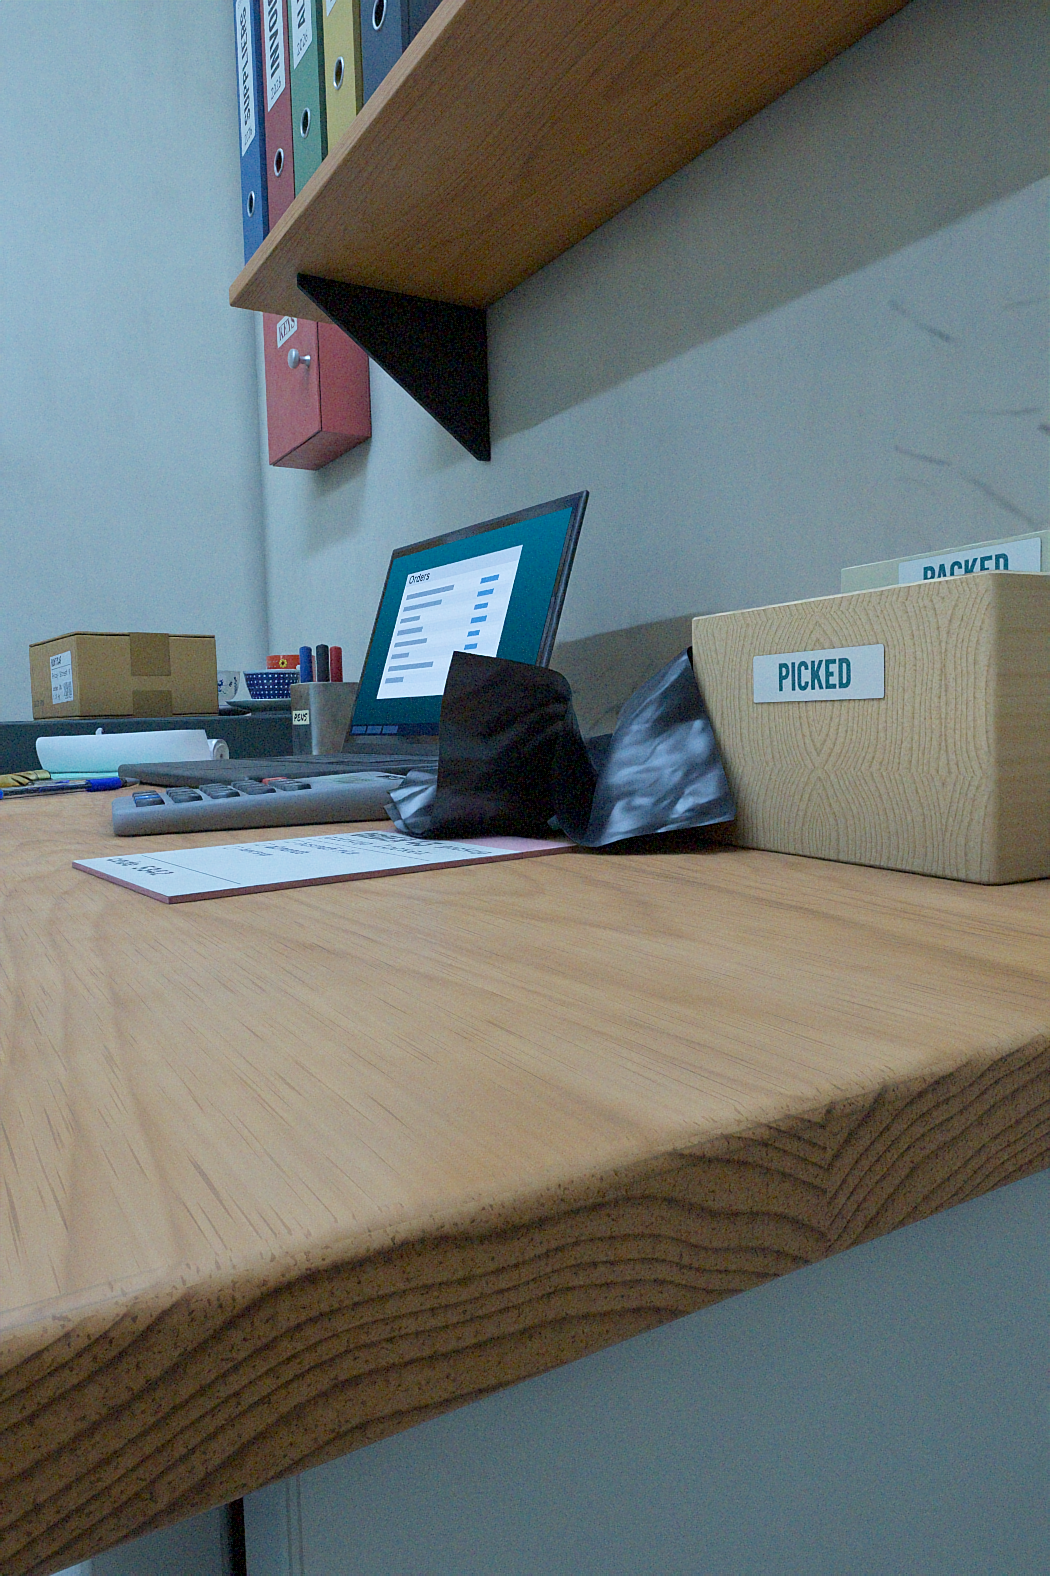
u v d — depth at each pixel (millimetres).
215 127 1908
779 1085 138
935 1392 165
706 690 390
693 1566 140
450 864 347
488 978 199
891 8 711
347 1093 140
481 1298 110
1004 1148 155
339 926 253
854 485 773
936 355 707
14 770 1212
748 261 853
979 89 669
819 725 338
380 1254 104
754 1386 144
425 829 409
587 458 1063
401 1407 105
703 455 913
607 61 760
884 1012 170
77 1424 89
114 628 1854
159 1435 93
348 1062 152
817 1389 151
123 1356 91
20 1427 87
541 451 1136
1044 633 287
